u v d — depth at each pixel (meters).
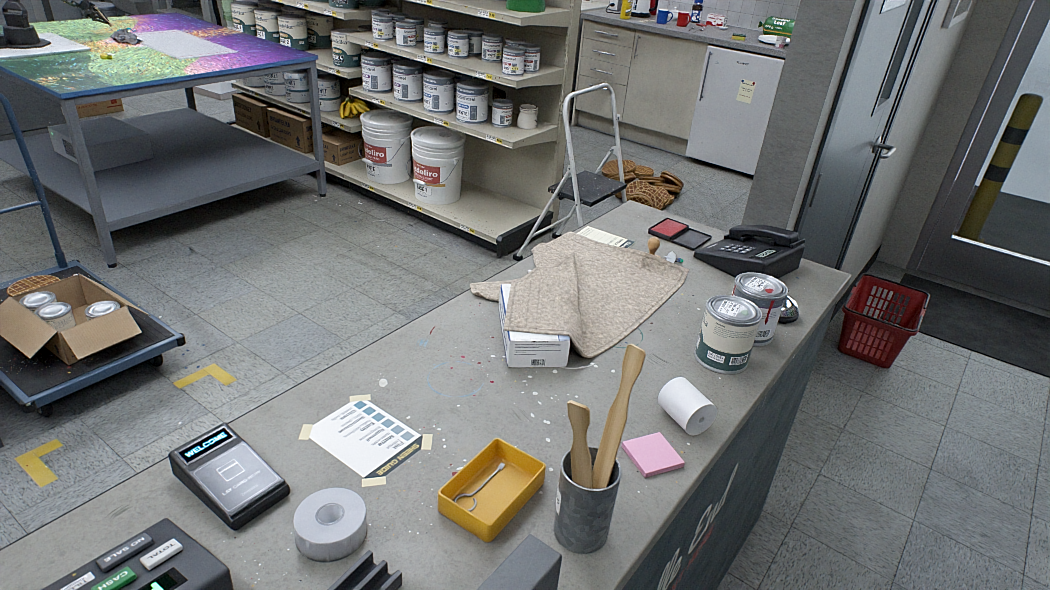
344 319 3.049
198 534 0.957
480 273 3.495
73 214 3.720
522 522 1.013
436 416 1.197
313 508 0.961
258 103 4.563
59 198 3.872
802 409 2.744
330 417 1.175
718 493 1.416
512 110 3.842
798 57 1.674
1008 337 3.327
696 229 1.953
